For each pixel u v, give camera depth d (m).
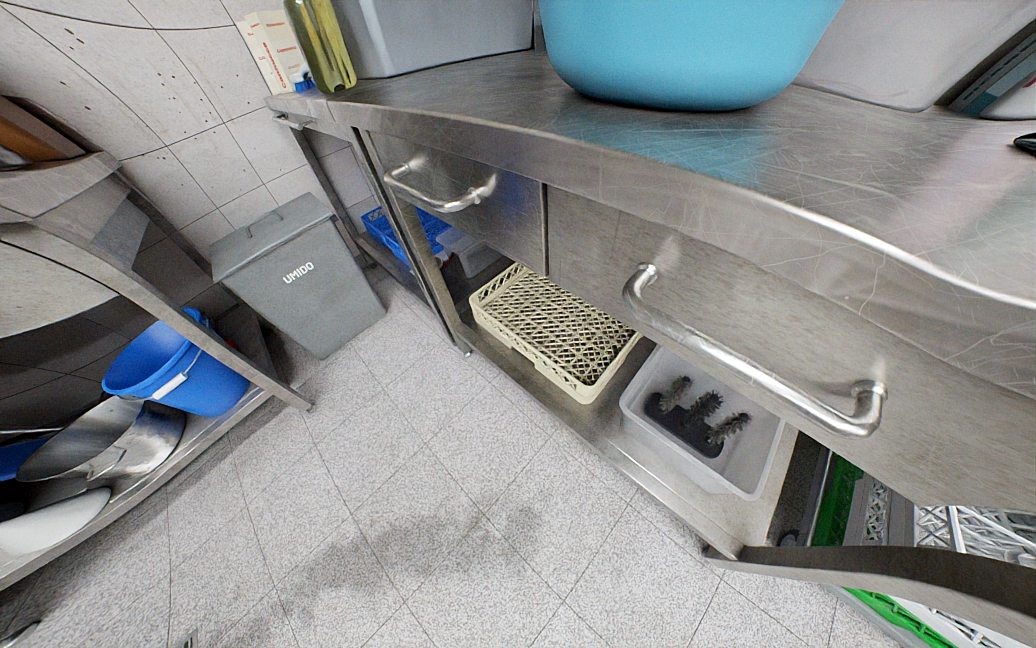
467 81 0.378
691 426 0.672
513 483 0.808
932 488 0.161
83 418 0.589
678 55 0.165
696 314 0.237
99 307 0.718
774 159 0.154
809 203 0.119
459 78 0.408
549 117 0.216
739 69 0.165
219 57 0.678
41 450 0.536
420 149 0.379
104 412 0.620
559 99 0.259
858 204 0.120
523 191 0.292
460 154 0.271
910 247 0.097
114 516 0.568
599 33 0.176
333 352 1.143
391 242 1.146
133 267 0.747
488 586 0.649
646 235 0.224
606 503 0.761
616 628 0.580
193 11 0.602
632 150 0.162
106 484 0.600
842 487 0.580
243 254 0.745
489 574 0.667
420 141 0.305
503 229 0.363
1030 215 0.112
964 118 0.271
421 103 0.295
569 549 0.696
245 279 0.752
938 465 0.150
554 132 0.189
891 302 0.108
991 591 0.179
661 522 0.720
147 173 0.680
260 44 0.622
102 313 0.729
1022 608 0.169
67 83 0.542
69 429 0.571
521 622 0.599
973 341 0.091
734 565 0.526
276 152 0.952
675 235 0.206
